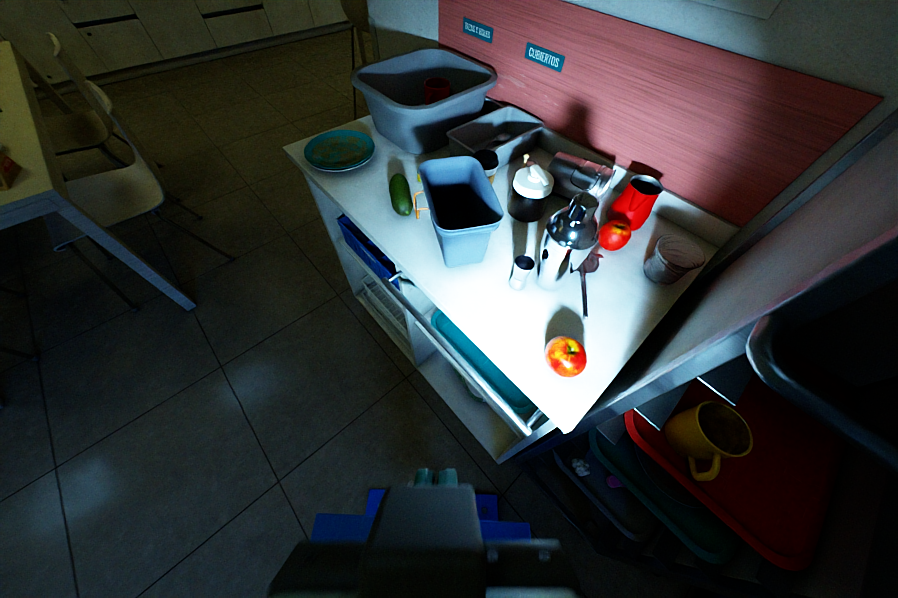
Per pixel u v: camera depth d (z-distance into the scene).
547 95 0.854
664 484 0.631
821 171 0.556
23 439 1.239
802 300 0.237
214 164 2.296
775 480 0.531
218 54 3.336
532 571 0.100
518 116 0.927
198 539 1.083
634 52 0.659
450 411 1.354
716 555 0.566
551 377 0.539
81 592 0.999
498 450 1.183
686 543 0.574
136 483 1.169
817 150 0.542
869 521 0.441
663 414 0.457
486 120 0.901
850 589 0.402
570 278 0.665
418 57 0.986
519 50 0.844
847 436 0.212
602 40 0.691
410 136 0.854
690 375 0.353
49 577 1.016
